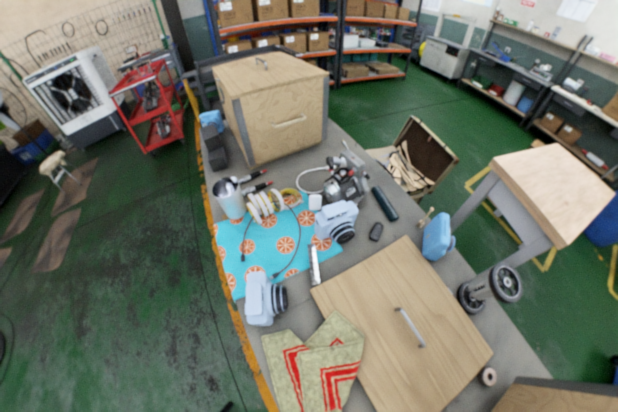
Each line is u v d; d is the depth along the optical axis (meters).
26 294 0.877
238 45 1.820
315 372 0.391
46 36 1.658
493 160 0.683
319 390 0.365
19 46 1.488
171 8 2.315
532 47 1.970
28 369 0.585
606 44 1.137
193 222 1.388
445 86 3.167
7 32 1.288
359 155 0.901
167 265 1.169
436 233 0.538
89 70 1.572
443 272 0.553
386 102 2.526
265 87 0.592
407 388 0.349
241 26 1.659
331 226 0.584
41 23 1.511
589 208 0.491
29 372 0.577
